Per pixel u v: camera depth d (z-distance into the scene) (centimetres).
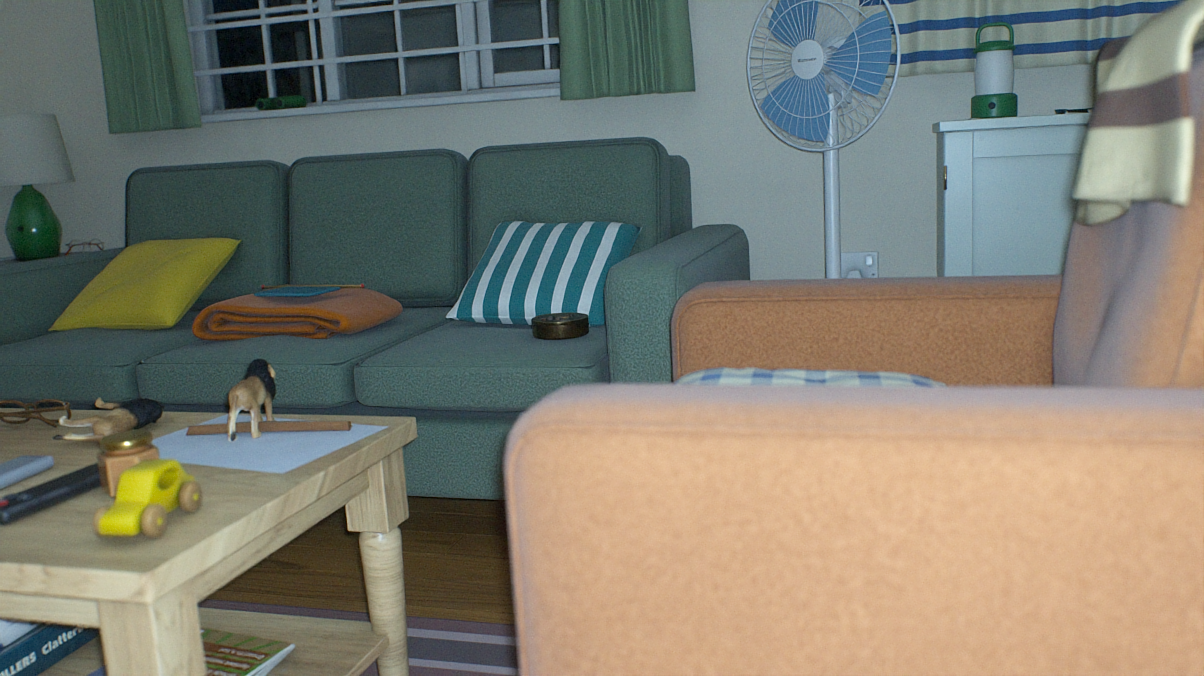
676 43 253.7
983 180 208.0
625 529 77.4
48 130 294.7
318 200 260.6
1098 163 85.9
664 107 265.4
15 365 221.5
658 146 240.4
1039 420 70.2
